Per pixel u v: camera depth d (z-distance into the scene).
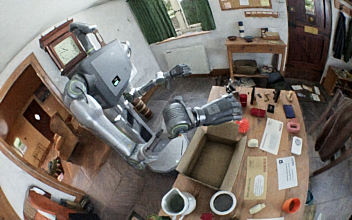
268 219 0.229
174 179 1.219
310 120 0.885
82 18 1.100
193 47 1.933
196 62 2.161
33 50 0.617
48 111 3.179
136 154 0.485
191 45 2.032
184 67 0.887
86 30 0.399
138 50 2.201
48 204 0.534
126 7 1.706
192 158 0.522
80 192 1.245
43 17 0.437
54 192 0.820
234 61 1.753
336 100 0.235
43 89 2.776
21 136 1.869
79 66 0.391
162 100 2.385
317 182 0.401
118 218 0.966
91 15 1.205
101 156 1.867
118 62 0.620
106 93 0.523
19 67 0.479
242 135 0.583
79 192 1.221
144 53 2.352
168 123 0.317
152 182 1.268
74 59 1.038
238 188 0.405
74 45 1.008
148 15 1.753
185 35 1.938
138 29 2.095
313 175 0.327
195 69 2.298
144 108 1.985
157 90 2.730
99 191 1.329
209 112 0.363
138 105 1.915
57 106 3.568
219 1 1.194
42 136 2.860
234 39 1.402
